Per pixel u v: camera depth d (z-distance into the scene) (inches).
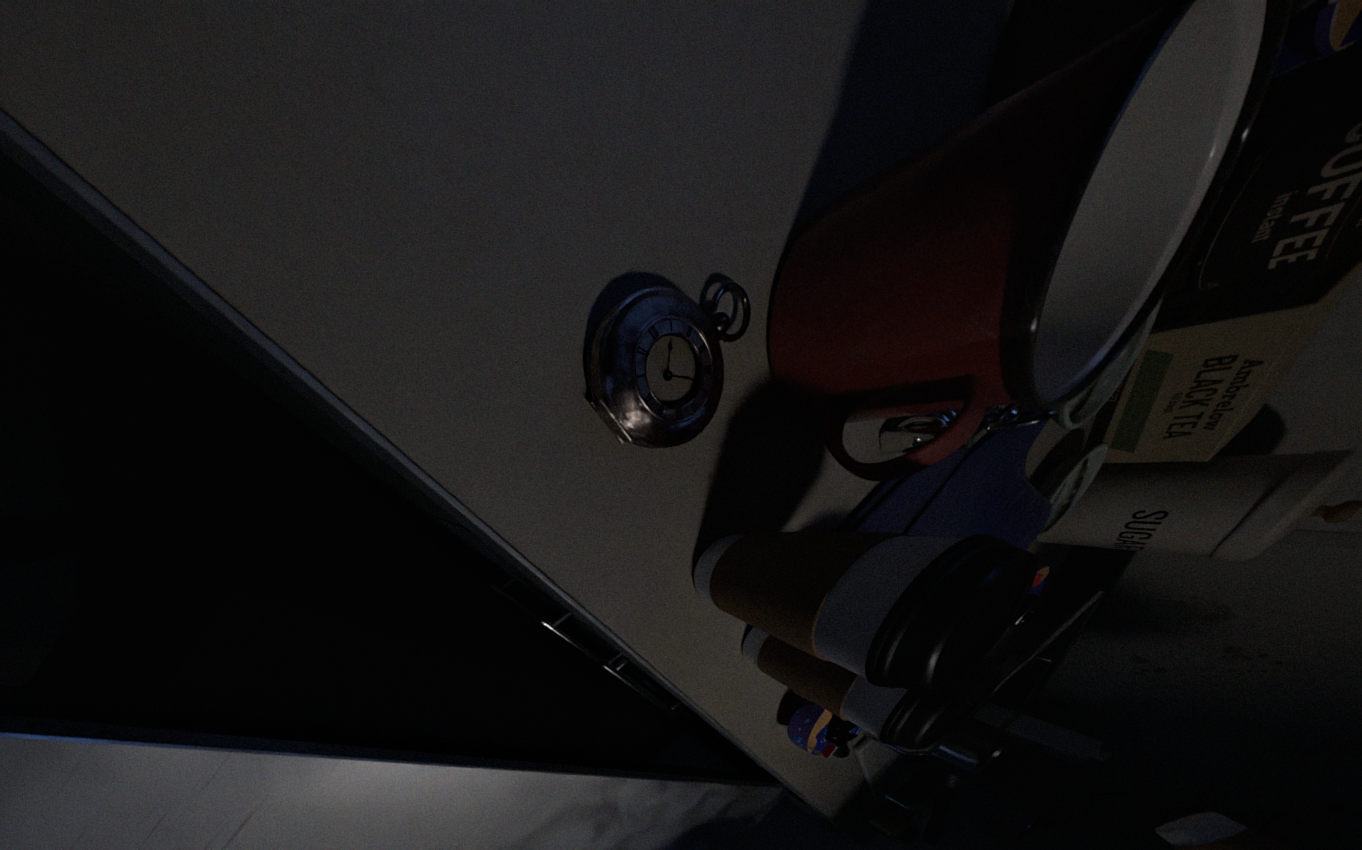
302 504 28.93
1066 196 3.02
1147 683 26.25
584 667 41.42
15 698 6.33
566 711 38.10
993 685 6.78
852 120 4.60
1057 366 5.09
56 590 24.97
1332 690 19.64
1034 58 5.15
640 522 6.04
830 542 5.12
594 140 3.58
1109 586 21.59
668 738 70.15
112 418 22.61
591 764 14.98
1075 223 4.67
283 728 8.67
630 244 4.13
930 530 10.57
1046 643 18.10
